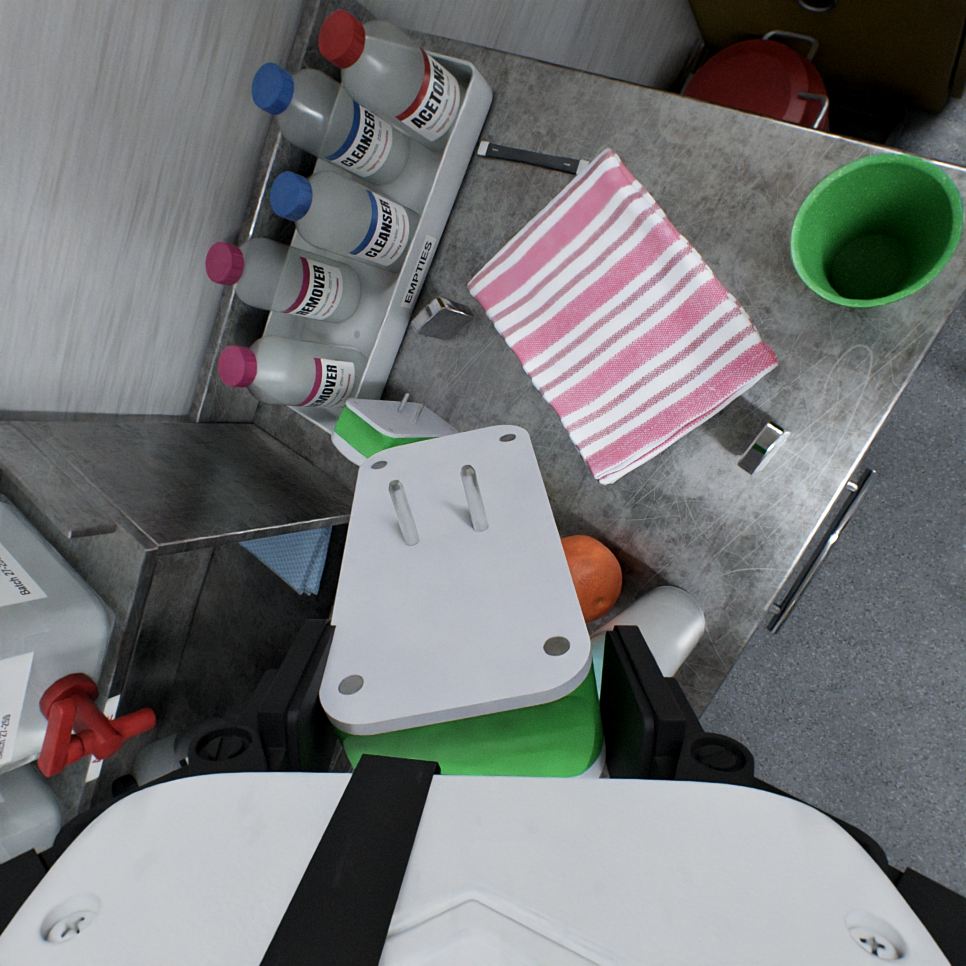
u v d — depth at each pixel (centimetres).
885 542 122.3
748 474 50.5
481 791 8.3
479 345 62.0
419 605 15.5
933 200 36.6
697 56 123.9
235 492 60.0
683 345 51.3
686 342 51.1
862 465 123.4
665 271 51.3
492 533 17.3
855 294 45.5
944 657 118.6
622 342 53.7
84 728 45.0
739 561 51.3
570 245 55.4
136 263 59.8
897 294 36.2
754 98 95.0
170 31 52.6
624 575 56.2
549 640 13.7
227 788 8.3
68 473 51.4
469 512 18.4
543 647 13.6
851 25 99.5
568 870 7.1
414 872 7.0
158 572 78.1
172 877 7.0
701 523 52.6
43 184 50.8
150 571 47.6
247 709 13.2
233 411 75.2
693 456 52.6
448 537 17.6
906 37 96.5
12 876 9.4
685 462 52.9
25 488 47.7
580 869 7.1
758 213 48.9
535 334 57.3
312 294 62.7
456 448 21.9
